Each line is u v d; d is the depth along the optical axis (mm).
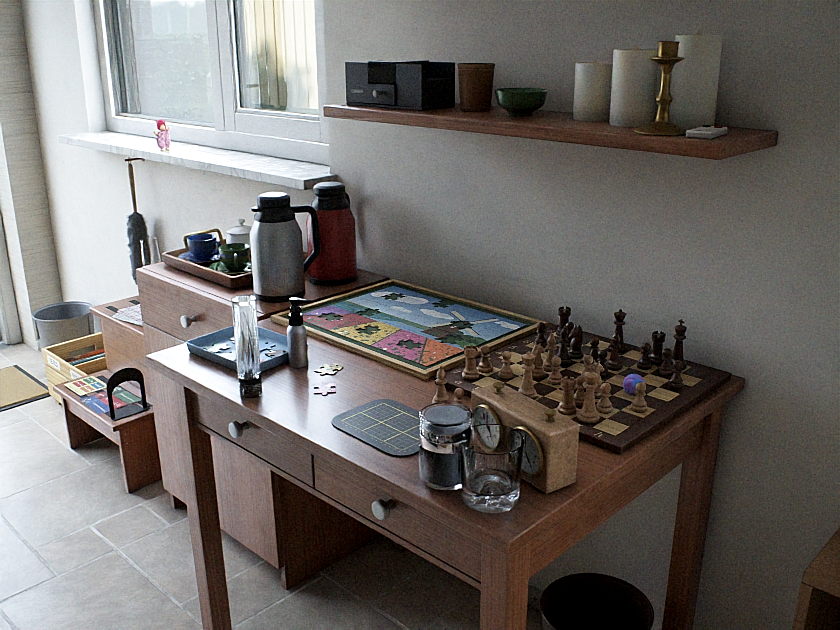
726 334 1504
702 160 1455
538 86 1656
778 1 1297
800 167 1339
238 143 2550
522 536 1046
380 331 1707
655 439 1275
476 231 1867
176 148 2640
